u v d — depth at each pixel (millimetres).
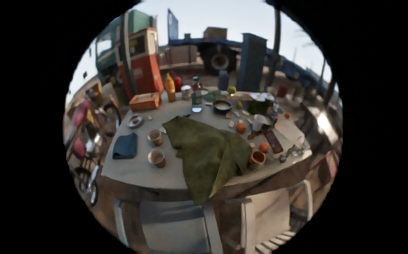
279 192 522
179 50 2504
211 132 472
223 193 932
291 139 479
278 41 698
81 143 517
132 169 362
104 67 2045
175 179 355
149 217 421
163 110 647
